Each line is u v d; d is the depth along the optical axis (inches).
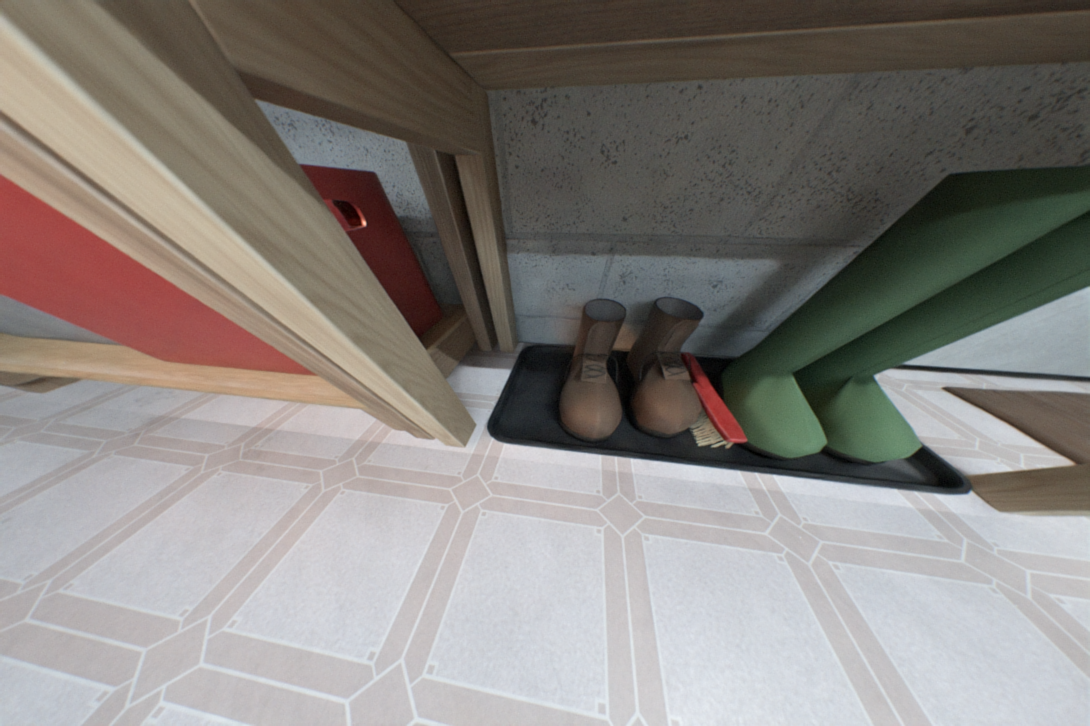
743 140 10.65
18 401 18.08
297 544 10.70
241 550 10.52
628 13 5.85
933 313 11.32
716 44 7.06
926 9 5.72
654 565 10.10
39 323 13.54
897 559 10.27
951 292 10.82
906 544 10.71
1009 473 11.68
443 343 16.89
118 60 2.54
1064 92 8.62
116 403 17.91
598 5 5.61
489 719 7.13
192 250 3.92
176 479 13.14
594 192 13.02
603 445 14.84
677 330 13.91
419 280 15.18
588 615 8.90
